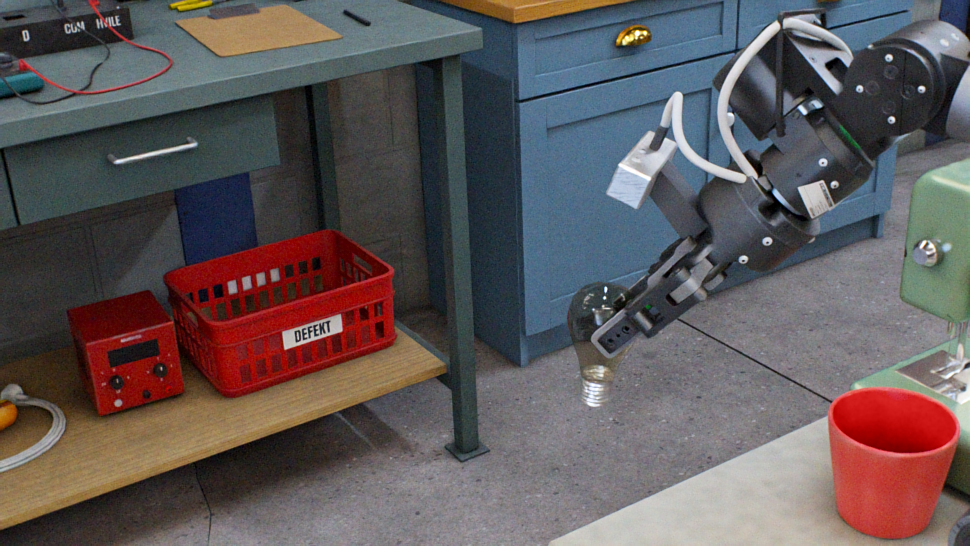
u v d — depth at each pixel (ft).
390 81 9.476
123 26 7.107
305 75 6.541
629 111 9.026
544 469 8.096
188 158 6.436
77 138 6.075
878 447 3.527
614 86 8.831
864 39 10.156
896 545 3.326
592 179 9.053
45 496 6.915
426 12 7.487
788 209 2.680
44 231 8.380
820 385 8.931
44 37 6.883
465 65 8.873
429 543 7.425
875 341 9.502
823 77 2.501
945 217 3.433
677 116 2.693
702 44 9.167
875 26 10.176
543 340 9.480
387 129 9.619
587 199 9.093
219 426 7.524
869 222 11.252
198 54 6.773
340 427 8.686
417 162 9.873
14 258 8.320
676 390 8.954
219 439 7.388
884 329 9.675
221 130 6.485
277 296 9.193
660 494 3.587
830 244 11.044
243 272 8.639
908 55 2.325
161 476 8.215
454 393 8.138
